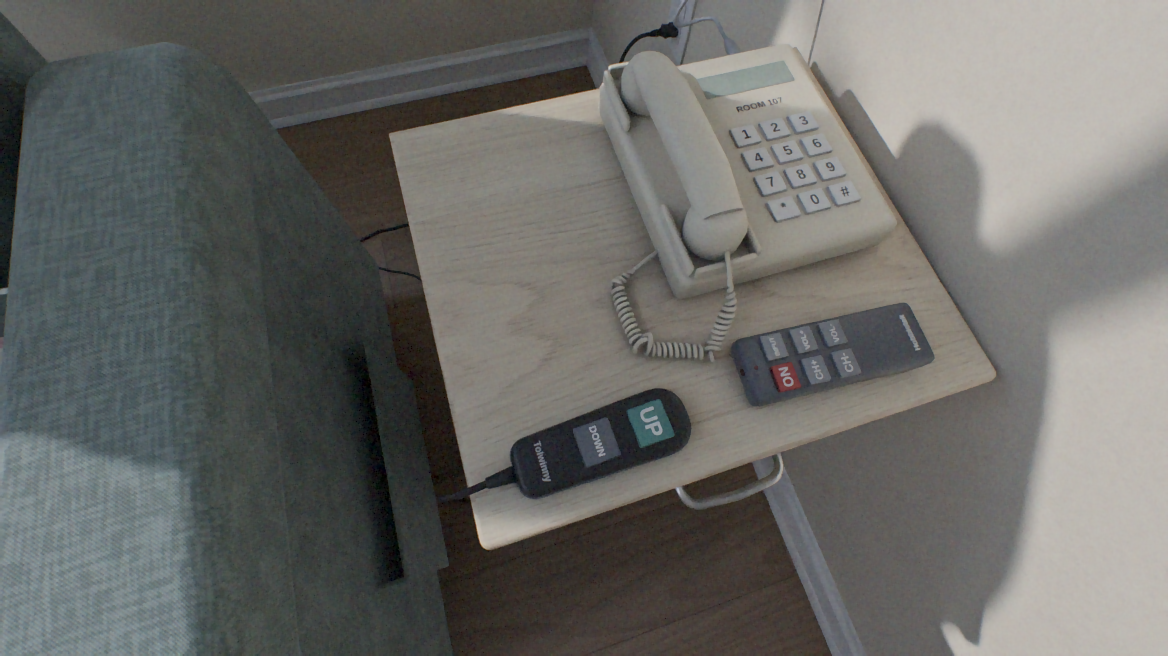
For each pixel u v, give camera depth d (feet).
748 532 2.985
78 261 1.181
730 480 3.087
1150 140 0.936
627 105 1.362
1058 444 1.265
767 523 3.007
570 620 2.786
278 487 1.259
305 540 1.408
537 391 1.230
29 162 1.279
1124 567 1.192
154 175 1.273
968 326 1.422
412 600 2.104
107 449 1.035
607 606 2.818
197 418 1.083
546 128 1.519
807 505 2.678
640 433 1.125
